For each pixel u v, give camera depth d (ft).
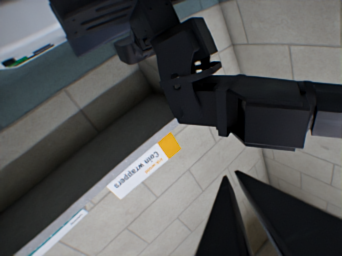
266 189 0.193
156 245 3.192
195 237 3.857
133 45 0.644
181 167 3.059
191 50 0.468
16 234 1.256
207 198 3.718
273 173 4.798
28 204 1.513
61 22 0.382
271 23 2.261
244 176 0.227
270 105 0.431
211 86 0.568
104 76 1.941
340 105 0.468
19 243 1.171
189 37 0.456
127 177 1.751
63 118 1.781
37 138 1.658
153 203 2.895
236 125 0.562
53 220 1.238
